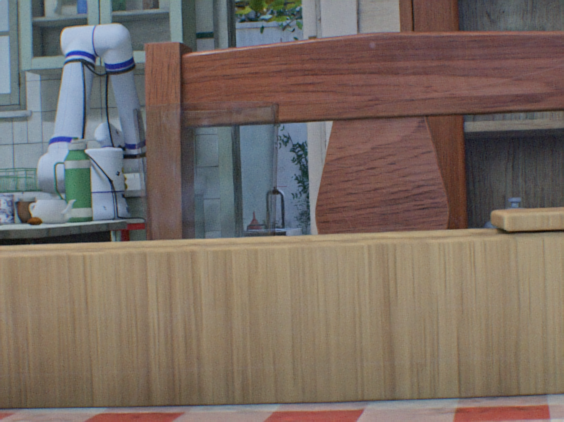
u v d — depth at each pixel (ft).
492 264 1.341
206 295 1.364
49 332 1.378
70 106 19.499
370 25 8.675
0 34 23.369
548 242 1.336
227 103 4.222
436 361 1.347
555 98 4.011
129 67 20.047
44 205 16.056
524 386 1.340
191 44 22.357
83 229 15.592
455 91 4.074
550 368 1.337
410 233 1.554
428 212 4.090
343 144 4.157
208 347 1.365
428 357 1.347
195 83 4.243
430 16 7.442
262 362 1.361
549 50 4.013
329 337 1.355
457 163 7.426
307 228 46.857
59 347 1.377
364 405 1.330
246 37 47.078
